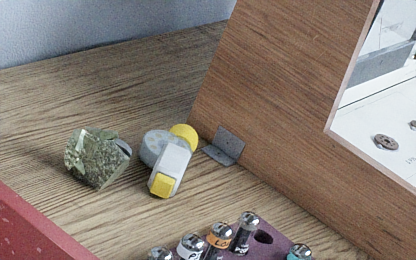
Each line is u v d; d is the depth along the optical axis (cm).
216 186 123.9
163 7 154.9
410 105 143.8
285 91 124.8
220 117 130.4
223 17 172.4
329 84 121.6
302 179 126.0
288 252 110.7
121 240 107.6
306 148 124.9
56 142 119.0
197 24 166.5
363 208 122.4
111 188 115.2
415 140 134.4
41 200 108.4
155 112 133.9
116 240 107.3
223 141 130.5
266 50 125.1
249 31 125.8
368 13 117.2
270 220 121.9
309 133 124.2
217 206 120.2
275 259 108.7
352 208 123.2
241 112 128.6
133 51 146.8
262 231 112.7
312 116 123.6
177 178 116.3
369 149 126.9
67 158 113.3
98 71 137.7
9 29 128.0
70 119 124.5
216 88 129.9
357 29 118.3
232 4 172.4
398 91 146.6
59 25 136.1
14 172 110.8
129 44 148.2
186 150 121.1
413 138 134.7
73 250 75.3
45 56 137.5
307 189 125.9
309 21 121.3
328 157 123.5
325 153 123.6
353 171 122.2
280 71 124.6
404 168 126.1
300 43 122.5
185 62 150.0
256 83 126.7
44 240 75.8
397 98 144.2
